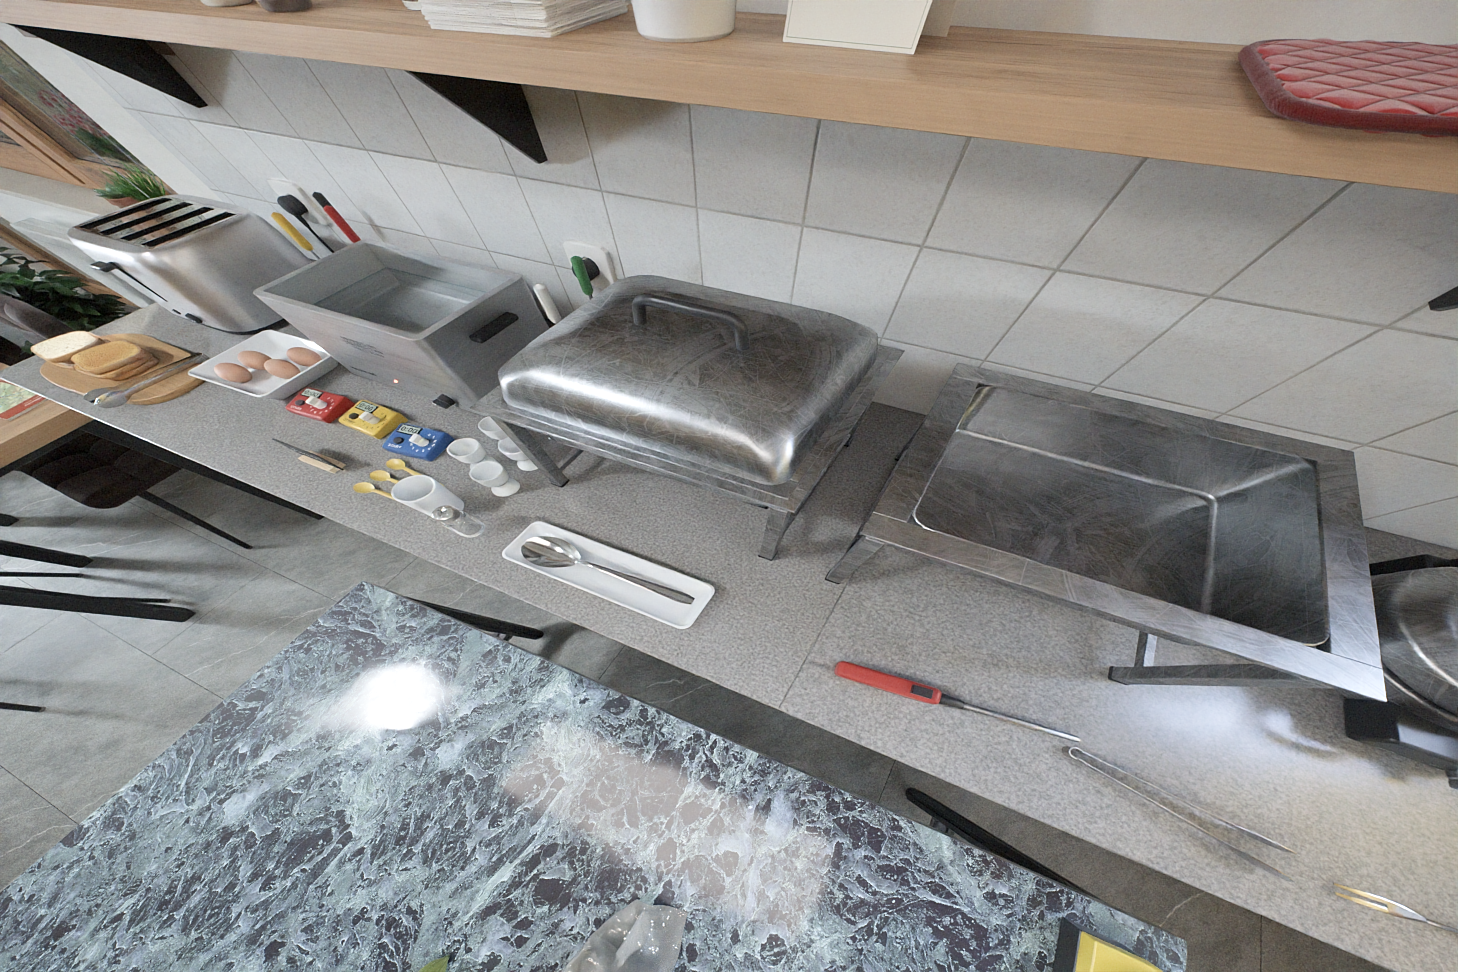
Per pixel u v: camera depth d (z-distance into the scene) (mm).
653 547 621
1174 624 342
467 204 712
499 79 366
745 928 514
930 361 646
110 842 568
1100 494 512
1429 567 500
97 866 555
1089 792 456
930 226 482
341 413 770
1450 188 232
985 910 520
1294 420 523
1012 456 544
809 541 622
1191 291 445
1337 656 327
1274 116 234
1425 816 441
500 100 500
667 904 527
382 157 690
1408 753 446
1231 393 523
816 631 552
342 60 404
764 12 387
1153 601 352
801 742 1243
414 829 571
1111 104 250
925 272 530
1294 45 267
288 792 595
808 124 440
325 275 703
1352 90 222
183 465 1253
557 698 655
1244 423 550
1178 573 457
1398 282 382
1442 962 385
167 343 893
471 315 623
